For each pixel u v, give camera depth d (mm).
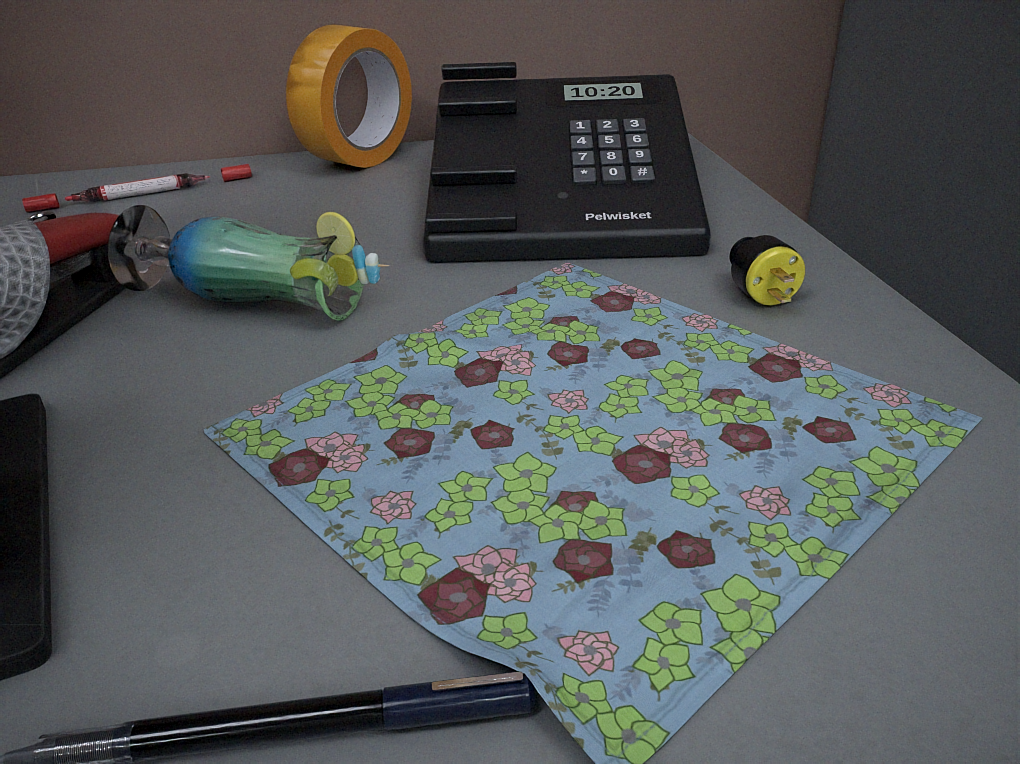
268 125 781
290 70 691
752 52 834
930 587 318
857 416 408
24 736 279
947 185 711
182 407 436
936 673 287
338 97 780
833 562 329
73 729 280
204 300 538
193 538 354
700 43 819
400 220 640
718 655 294
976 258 688
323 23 746
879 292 517
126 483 386
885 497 359
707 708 278
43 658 302
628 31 800
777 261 489
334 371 459
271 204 677
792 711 276
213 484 383
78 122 750
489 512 359
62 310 515
